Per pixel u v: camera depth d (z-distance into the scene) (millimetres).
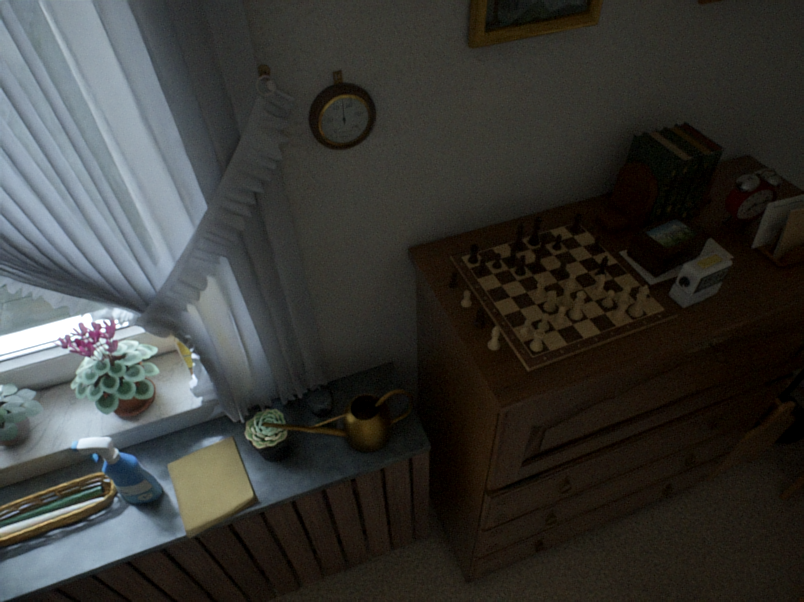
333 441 1391
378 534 1690
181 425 1420
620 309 1059
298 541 1512
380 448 1367
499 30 957
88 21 726
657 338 1058
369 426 1293
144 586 1365
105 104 784
